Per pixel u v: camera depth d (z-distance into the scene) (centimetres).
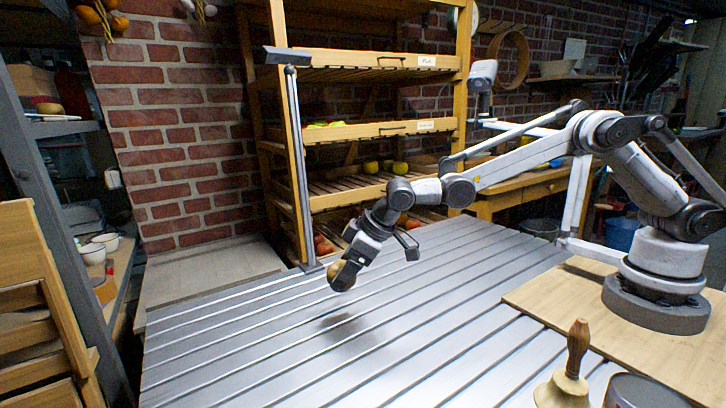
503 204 144.9
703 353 52.1
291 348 60.5
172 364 57.1
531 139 187.8
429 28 167.5
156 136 116.9
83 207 133.2
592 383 49.1
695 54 334.5
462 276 81.2
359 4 122.8
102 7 95.3
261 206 144.5
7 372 59.3
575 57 242.4
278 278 84.8
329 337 61.8
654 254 56.7
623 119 45.9
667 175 52.5
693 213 52.3
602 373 50.8
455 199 51.2
